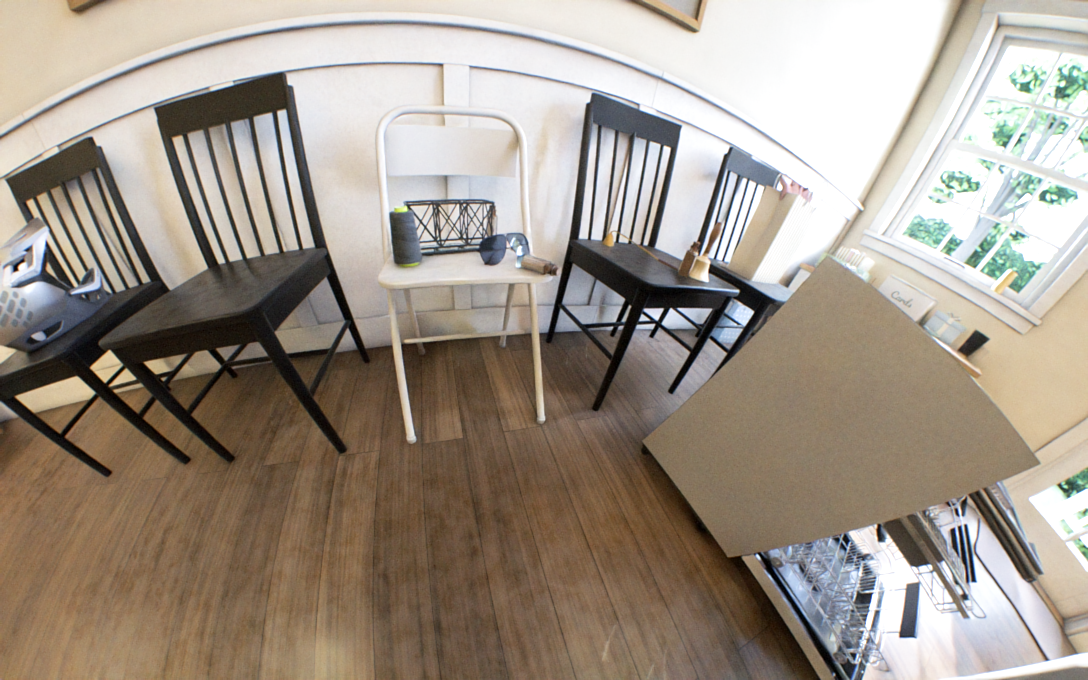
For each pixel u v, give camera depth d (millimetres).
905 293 773
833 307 253
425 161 558
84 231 320
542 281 492
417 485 637
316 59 361
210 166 436
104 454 523
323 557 489
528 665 398
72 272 346
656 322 963
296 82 387
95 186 304
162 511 467
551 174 730
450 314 1021
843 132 641
